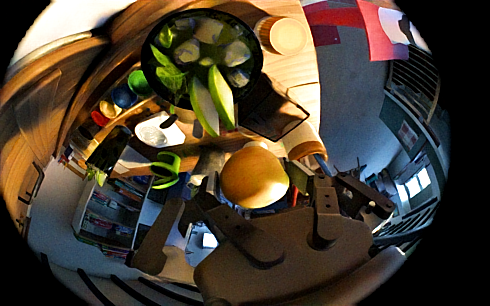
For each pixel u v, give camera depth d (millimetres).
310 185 88
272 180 98
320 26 575
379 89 803
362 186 55
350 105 1071
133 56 182
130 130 335
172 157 398
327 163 1934
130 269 817
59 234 349
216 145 356
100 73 124
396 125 729
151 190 1852
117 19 71
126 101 230
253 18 134
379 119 1095
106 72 141
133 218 1169
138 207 1275
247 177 103
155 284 746
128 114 290
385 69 595
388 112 841
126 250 799
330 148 1633
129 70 186
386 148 1519
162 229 54
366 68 705
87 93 156
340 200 71
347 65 765
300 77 200
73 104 146
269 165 103
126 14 69
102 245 613
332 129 1365
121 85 205
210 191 92
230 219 55
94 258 533
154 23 81
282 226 50
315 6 445
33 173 119
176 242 54
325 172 210
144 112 284
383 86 752
